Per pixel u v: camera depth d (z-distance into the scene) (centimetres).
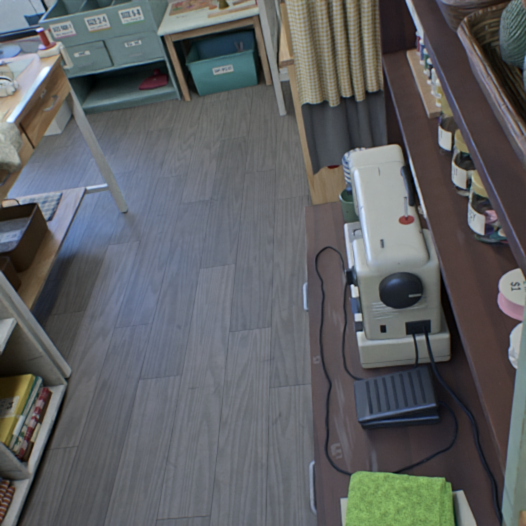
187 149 367.7
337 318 128.9
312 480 112.2
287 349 228.4
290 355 225.8
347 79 190.8
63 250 314.7
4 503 195.1
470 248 80.1
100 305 273.9
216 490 191.4
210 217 307.1
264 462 194.8
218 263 277.4
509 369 65.0
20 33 453.0
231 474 194.3
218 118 389.6
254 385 219.0
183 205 321.4
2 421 205.3
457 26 65.4
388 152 121.5
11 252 261.4
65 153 400.9
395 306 99.5
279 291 253.6
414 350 111.2
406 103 112.8
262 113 380.6
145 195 338.1
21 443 207.0
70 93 280.6
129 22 389.5
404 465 100.8
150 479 200.0
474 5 61.7
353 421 109.1
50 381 231.2
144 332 253.8
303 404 208.0
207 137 373.5
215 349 237.0
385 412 103.5
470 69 60.5
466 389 108.9
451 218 85.5
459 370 112.2
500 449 58.7
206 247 288.7
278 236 282.3
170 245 296.7
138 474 202.5
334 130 210.8
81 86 438.4
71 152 400.1
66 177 375.2
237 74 408.5
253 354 230.4
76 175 374.3
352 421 109.2
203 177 338.6
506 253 77.9
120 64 408.9
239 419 209.4
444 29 68.8
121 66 409.9
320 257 145.1
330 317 129.5
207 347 238.8
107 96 437.8
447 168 94.6
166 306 263.0
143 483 199.5
